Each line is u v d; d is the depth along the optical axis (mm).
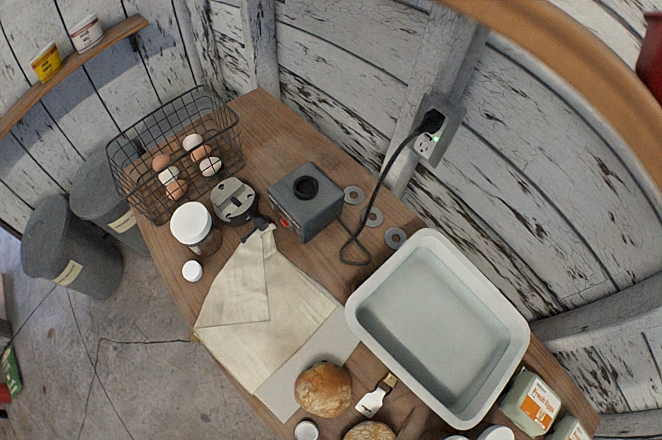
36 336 945
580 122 271
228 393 1067
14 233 722
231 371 412
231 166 617
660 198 184
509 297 632
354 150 820
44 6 301
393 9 401
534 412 325
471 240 645
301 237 509
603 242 323
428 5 346
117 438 808
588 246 364
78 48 517
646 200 212
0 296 914
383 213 588
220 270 503
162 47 923
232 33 900
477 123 442
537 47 67
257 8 591
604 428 353
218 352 426
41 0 267
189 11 841
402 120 472
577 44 52
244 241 494
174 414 966
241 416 1018
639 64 68
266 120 706
